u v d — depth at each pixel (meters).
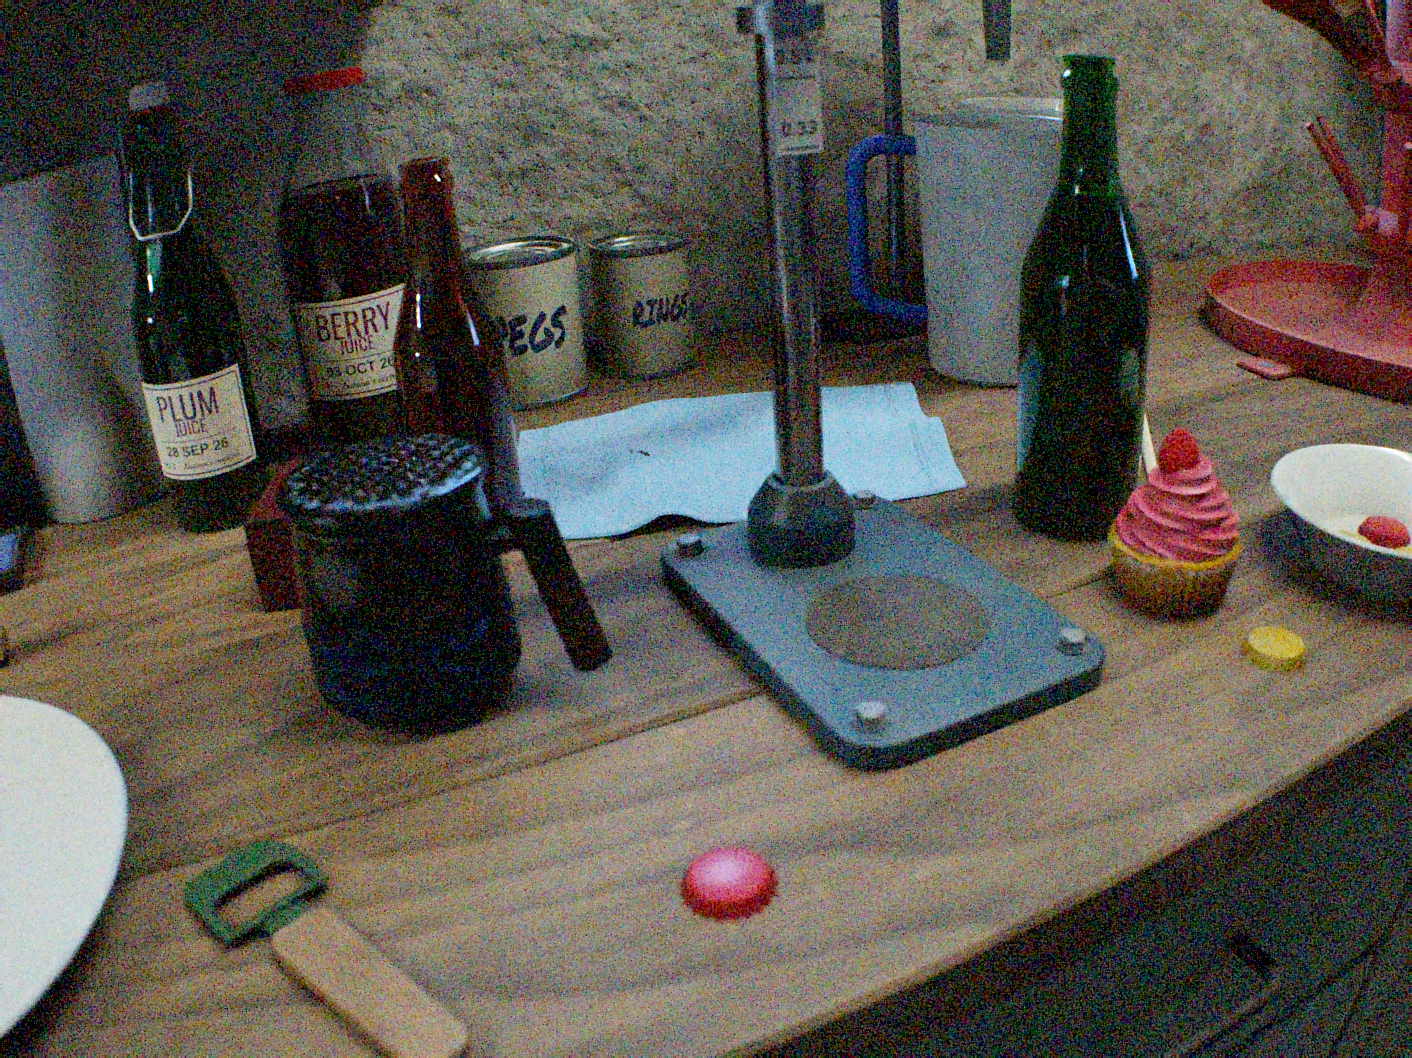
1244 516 0.579
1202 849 0.371
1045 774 0.402
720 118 0.873
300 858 0.373
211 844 0.388
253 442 0.641
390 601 0.417
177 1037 0.303
